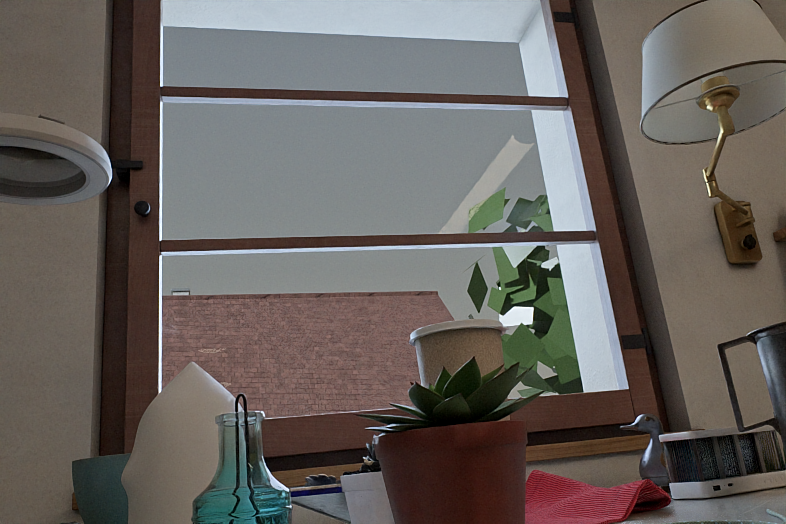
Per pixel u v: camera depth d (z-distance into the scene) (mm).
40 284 1040
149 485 547
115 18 1281
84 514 795
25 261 1046
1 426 966
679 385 1217
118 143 1202
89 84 1162
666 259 1292
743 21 933
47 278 1045
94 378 1023
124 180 1176
